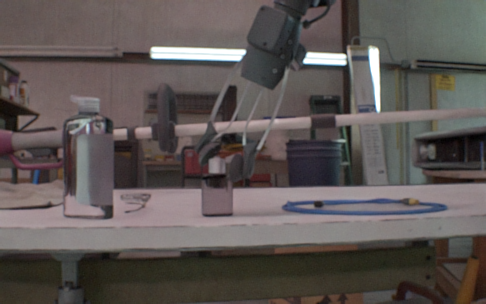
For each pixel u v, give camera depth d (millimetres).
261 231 605
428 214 687
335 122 1217
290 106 6530
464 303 965
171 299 1132
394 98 6818
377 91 6369
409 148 6825
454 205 829
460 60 7050
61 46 5687
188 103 6180
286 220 639
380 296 3123
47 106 5946
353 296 2164
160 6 6257
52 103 5959
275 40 620
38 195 944
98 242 568
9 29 5891
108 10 6132
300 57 713
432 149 5052
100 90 6078
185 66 6300
